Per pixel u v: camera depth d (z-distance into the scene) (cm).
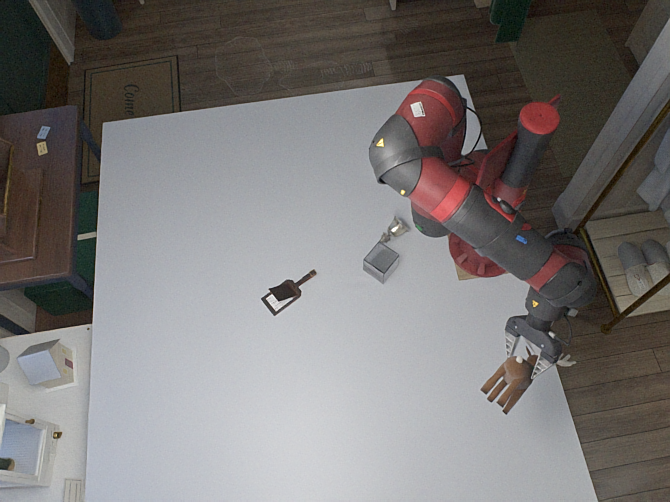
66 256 178.2
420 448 147.7
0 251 173.0
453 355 158.2
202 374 157.9
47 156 195.5
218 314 165.5
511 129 293.1
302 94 307.2
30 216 182.3
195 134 194.4
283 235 176.3
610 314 248.0
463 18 328.8
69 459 170.2
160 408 154.1
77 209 195.4
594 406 231.0
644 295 209.1
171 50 324.5
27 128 201.2
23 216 182.3
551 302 103.1
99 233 178.5
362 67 314.5
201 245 175.6
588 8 329.7
